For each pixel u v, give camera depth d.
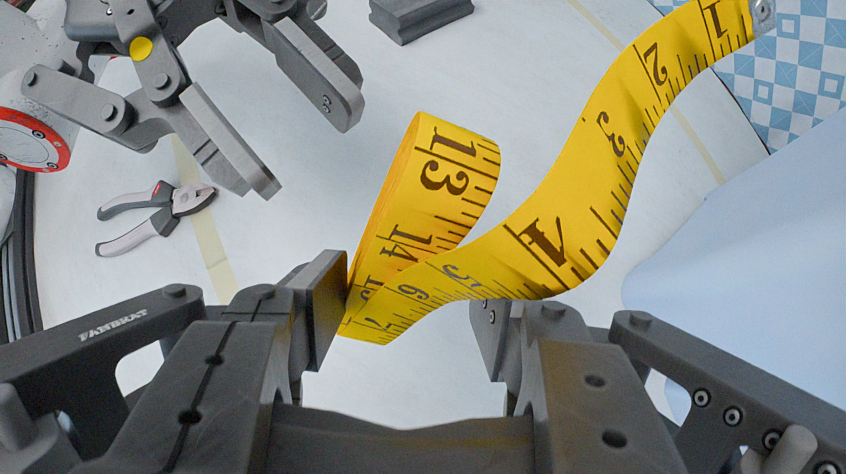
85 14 0.053
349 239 0.274
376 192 0.287
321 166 0.291
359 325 0.107
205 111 0.069
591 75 0.352
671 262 0.214
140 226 0.247
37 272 0.228
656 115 0.057
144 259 0.252
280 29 0.075
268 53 0.329
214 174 0.073
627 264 0.284
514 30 0.364
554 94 0.336
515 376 0.059
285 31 0.076
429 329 0.257
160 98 0.064
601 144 0.051
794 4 0.195
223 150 0.070
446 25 0.356
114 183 0.271
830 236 0.070
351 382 0.241
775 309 0.108
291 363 0.057
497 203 0.292
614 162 0.052
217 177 0.073
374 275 0.089
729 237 0.159
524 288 0.058
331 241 0.272
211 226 0.268
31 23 0.069
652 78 0.054
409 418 0.236
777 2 0.218
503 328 0.067
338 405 0.235
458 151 0.062
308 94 0.095
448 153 0.061
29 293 0.205
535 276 0.053
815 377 0.080
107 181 0.271
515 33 0.362
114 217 0.261
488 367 0.073
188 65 0.322
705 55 0.052
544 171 0.305
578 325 0.052
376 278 0.090
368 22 0.350
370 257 0.083
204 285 0.252
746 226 0.148
